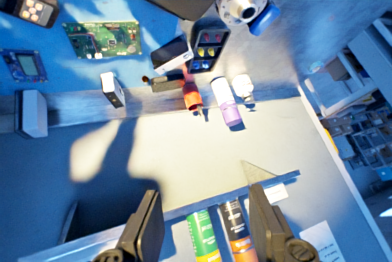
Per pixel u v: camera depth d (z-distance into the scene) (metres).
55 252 0.386
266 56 0.786
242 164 0.832
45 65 0.521
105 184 0.658
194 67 0.687
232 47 0.678
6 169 0.597
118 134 0.743
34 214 0.571
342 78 2.321
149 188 0.694
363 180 8.723
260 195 0.108
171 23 0.520
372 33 1.871
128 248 0.084
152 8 0.468
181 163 0.768
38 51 0.480
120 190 0.664
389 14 2.249
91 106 0.740
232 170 0.820
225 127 0.902
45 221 0.572
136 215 0.099
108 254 0.083
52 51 0.491
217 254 0.535
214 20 0.555
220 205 0.623
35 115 0.552
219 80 0.810
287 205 0.826
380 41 1.846
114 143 0.724
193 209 0.497
